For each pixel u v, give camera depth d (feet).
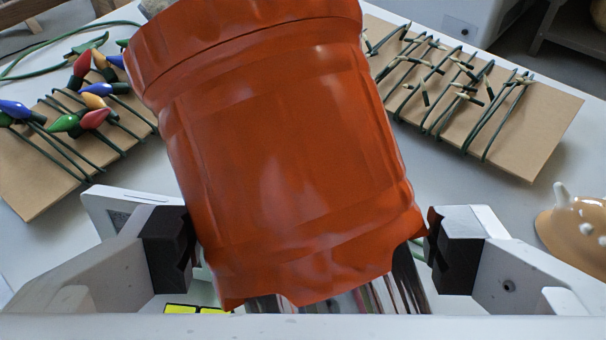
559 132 1.446
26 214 1.327
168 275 0.337
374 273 0.291
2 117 1.474
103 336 0.199
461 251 0.320
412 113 1.534
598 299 0.251
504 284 0.301
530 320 0.209
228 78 0.288
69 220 1.409
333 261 0.286
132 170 1.533
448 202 1.389
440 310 1.168
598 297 0.253
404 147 1.546
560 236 1.217
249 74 0.286
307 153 0.287
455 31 5.594
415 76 1.662
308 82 0.293
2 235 1.383
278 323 0.208
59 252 1.334
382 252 0.296
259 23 0.280
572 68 5.465
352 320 0.210
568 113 1.501
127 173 1.525
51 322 0.210
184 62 0.290
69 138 1.530
